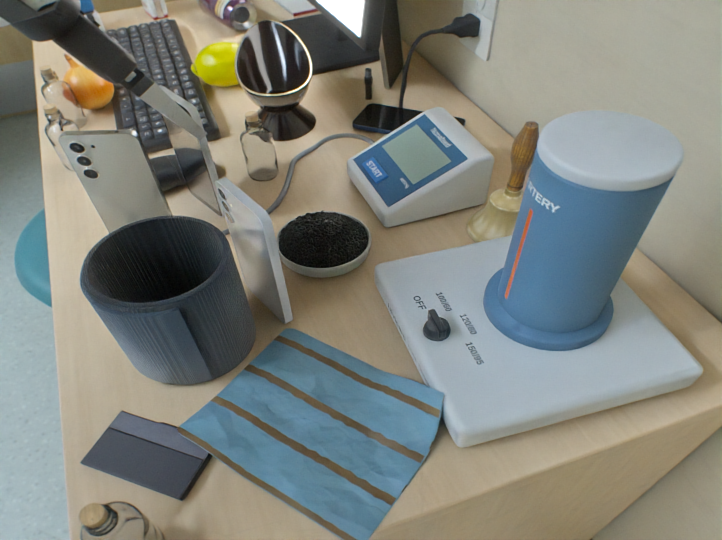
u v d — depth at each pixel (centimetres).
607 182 36.8
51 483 122.3
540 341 50.6
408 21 100.6
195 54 102.7
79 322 60.5
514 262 48.0
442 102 88.6
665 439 56.2
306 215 66.2
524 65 74.2
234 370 55.6
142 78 48.1
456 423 47.0
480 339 52.5
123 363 56.7
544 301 47.9
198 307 46.5
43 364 143.9
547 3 66.3
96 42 45.9
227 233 68.8
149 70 95.5
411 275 58.3
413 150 69.3
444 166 65.9
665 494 77.1
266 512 46.1
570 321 49.4
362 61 97.1
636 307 54.5
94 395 54.2
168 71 93.7
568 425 50.5
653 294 60.5
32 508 118.8
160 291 58.7
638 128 40.2
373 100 89.7
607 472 59.3
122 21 113.8
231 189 49.1
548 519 69.2
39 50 106.0
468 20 78.9
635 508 85.3
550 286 46.2
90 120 88.4
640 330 52.6
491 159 65.0
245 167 78.6
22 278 93.3
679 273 61.4
